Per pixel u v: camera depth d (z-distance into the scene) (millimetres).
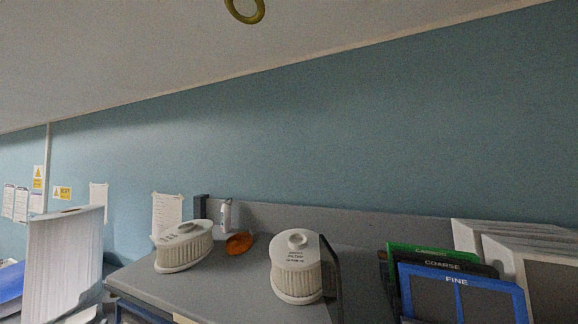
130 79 599
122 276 306
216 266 325
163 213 674
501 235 224
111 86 650
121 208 782
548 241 207
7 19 332
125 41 405
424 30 382
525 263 195
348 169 429
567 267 179
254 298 249
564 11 309
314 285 248
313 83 477
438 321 178
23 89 650
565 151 298
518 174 318
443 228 325
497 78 337
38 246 509
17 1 296
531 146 314
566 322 178
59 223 533
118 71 542
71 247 548
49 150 1108
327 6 327
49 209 1069
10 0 293
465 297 171
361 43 430
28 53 437
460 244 269
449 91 363
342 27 384
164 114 709
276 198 498
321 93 467
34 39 388
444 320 176
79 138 977
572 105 299
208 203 545
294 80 499
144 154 743
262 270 309
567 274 175
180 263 321
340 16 352
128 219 758
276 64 518
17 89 648
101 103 841
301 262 246
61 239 533
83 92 698
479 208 335
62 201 1009
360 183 417
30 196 1195
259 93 541
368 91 423
